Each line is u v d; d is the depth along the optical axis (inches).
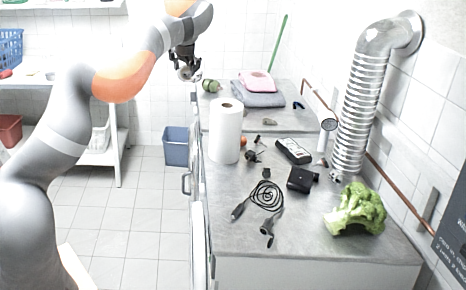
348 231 40.31
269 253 37.95
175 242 84.80
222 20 104.02
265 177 48.86
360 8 54.51
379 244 38.55
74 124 32.19
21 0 98.53
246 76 72.33
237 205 43.79
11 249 29.52
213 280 40.30
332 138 63.73
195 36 42.13
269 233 39.67
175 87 114.06
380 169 46.47
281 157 53.73
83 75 32.59
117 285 74.86
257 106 68.13
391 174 45.89
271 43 105.64
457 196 29.82
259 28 104.10
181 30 39.42
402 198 41.62
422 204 38.44
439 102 37.45
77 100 33.48
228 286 40.44
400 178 44.01
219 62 109.39
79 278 42.22
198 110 70.71
